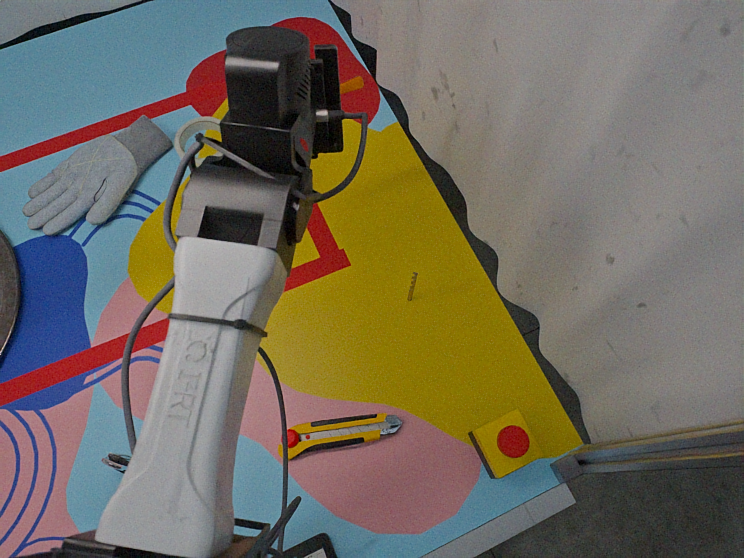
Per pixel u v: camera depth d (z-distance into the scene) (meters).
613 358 0.625
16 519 0.698
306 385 0.766
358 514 0.704
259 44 0.349
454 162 0.857
